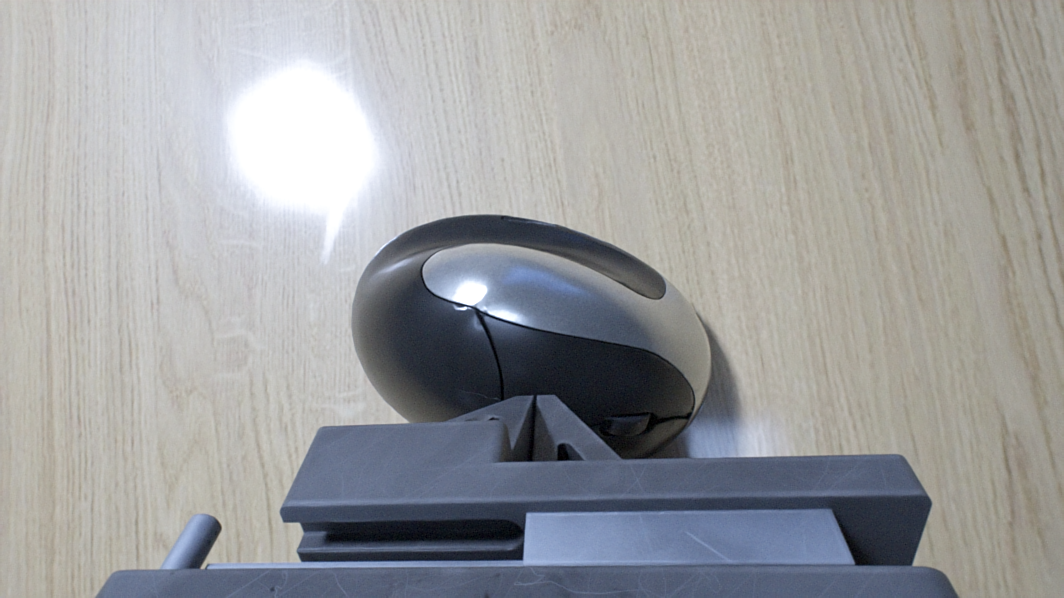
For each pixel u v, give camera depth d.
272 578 0.080
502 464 0.092
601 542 0.082
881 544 0.086
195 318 0.227
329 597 0.077
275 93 0.240
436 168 0.225
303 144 0.234
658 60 0.221
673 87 0.219
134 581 0.082
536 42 0.229
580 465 0.091
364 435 0.101
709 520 0.083
